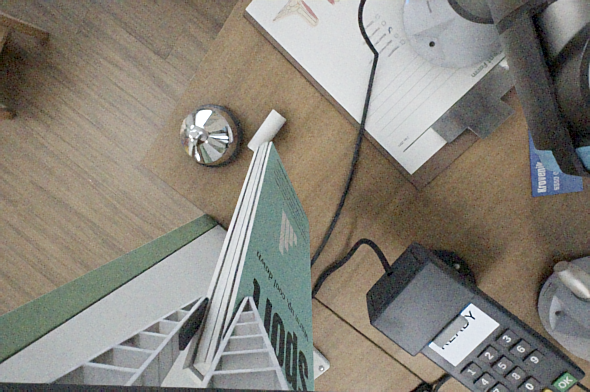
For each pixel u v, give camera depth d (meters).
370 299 0.316
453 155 0.381
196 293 0.296
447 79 0.368
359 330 0.438
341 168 0.407
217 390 0.051
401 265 0.305
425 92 0.374
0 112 1.249
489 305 0.283
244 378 0.083
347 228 0.418
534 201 0.378
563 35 0.190
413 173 0.391
